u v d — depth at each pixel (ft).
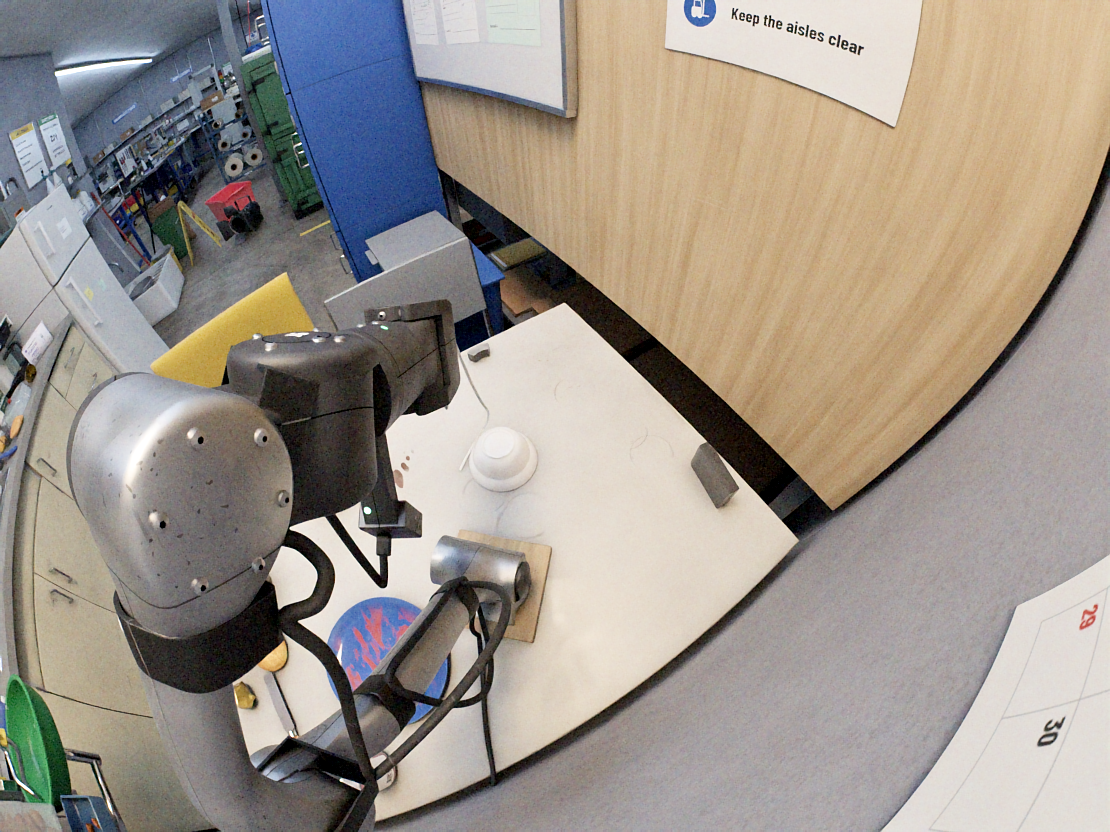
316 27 2.545
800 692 0.554
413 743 0.575
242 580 0.304
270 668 1.491
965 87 0.491
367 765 0.499
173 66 13.139
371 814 0.474
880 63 0.687
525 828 0.651
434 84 3.406
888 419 1.344
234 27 14.310
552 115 2.246
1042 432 0.375
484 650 0.745
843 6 0.640
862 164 0.973
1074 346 0.343
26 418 1.978
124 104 12.019
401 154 4.227
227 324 2.886
